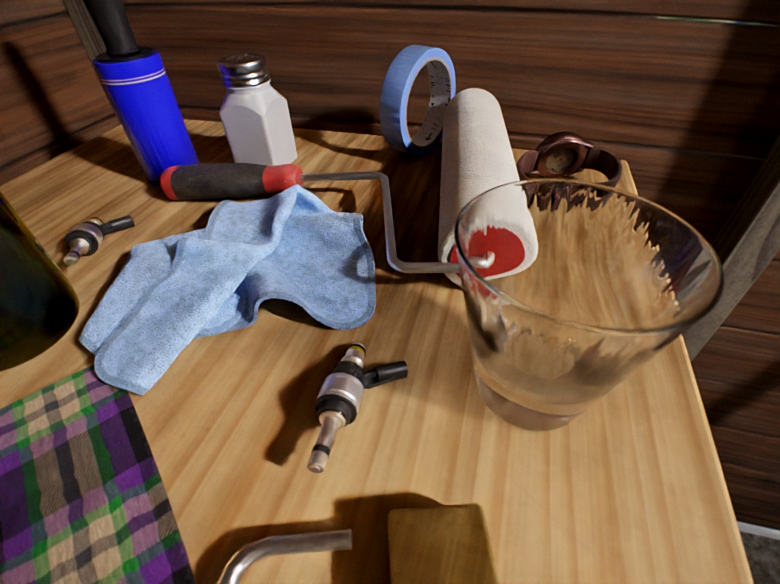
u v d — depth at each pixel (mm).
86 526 156
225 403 199
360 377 192
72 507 162
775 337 539
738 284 455
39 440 183
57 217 332
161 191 360
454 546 135
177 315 223
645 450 178
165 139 339
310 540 143
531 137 453
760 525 877
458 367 213
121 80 301
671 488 166
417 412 194
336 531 146
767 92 362
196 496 166
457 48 409
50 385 206
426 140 407
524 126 444
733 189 428
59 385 206
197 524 159
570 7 361
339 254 278
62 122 465
